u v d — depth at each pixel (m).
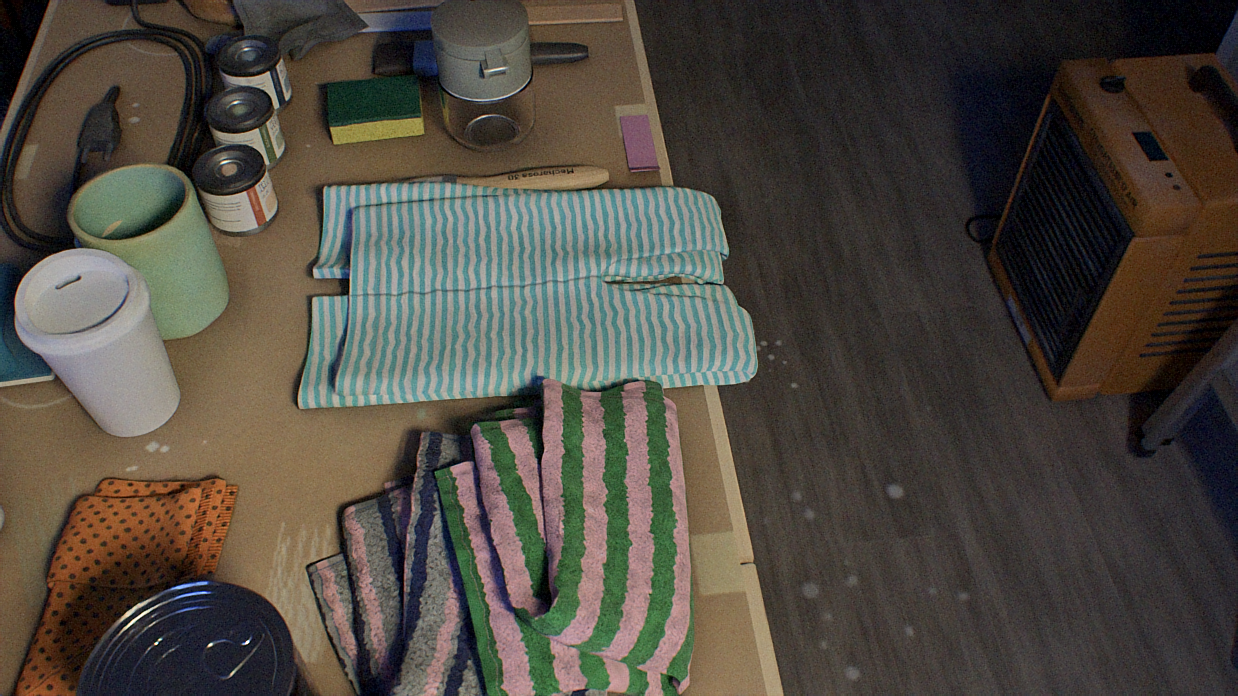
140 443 0.751
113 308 0.688
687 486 0.732
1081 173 1.614
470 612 0.623
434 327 0.800
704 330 0.794
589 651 0.601
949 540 1.619
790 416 1.761
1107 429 1.749
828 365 1.828
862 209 2.070
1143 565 1.595
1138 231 1.473
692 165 2.146
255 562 0.694
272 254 0.867
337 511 0.718
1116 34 2.438
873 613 1.543
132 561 0.680
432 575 0.652
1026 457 1.714
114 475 0.734
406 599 0.647
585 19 1.068
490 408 0.772
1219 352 1.547
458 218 0.858
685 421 0.766
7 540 0.702
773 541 1.615
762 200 2.084
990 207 2.077
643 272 0.840
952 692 1.471
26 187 0.914
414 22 1.062
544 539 0.640
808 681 1.479
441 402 0.775
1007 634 1.525
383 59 1.010
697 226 0.869
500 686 0.593
